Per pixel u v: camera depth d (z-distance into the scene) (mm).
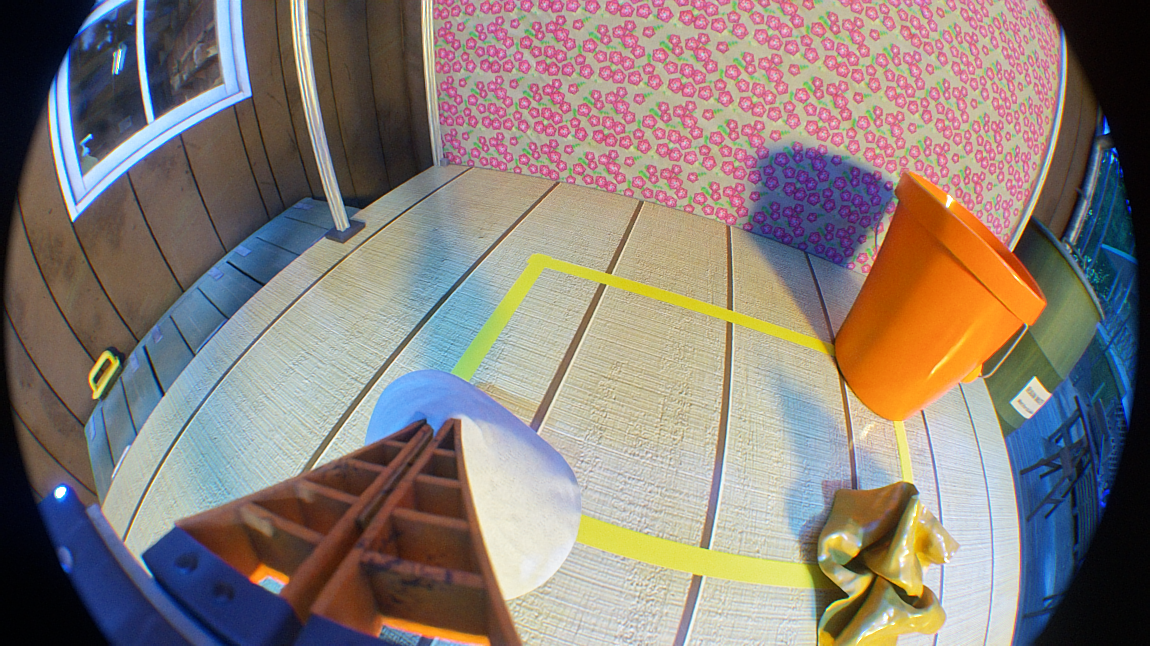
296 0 241
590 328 426
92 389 251
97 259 260
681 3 406
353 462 69
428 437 94
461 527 56
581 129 632
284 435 279
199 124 481
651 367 389
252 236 793
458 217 599
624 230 599
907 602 135
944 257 207
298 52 303
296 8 250
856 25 300
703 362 399
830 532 217
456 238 549
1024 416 408
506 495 132
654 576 230
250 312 395
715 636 187
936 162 365
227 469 231
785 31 371
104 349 310
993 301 162
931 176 387
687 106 532
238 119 607
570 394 357
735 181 591
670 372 385
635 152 628
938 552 155
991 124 234
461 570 57
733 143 545
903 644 121
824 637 162
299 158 898
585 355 396
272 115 719
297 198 954
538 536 143
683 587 222
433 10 519
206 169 568
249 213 780
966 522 198
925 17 205
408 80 1206
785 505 271
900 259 274
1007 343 485
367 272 476
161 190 436
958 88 248
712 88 493
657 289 489
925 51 251
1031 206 234
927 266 232
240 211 743
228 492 214
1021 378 417
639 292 481
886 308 301
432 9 515
